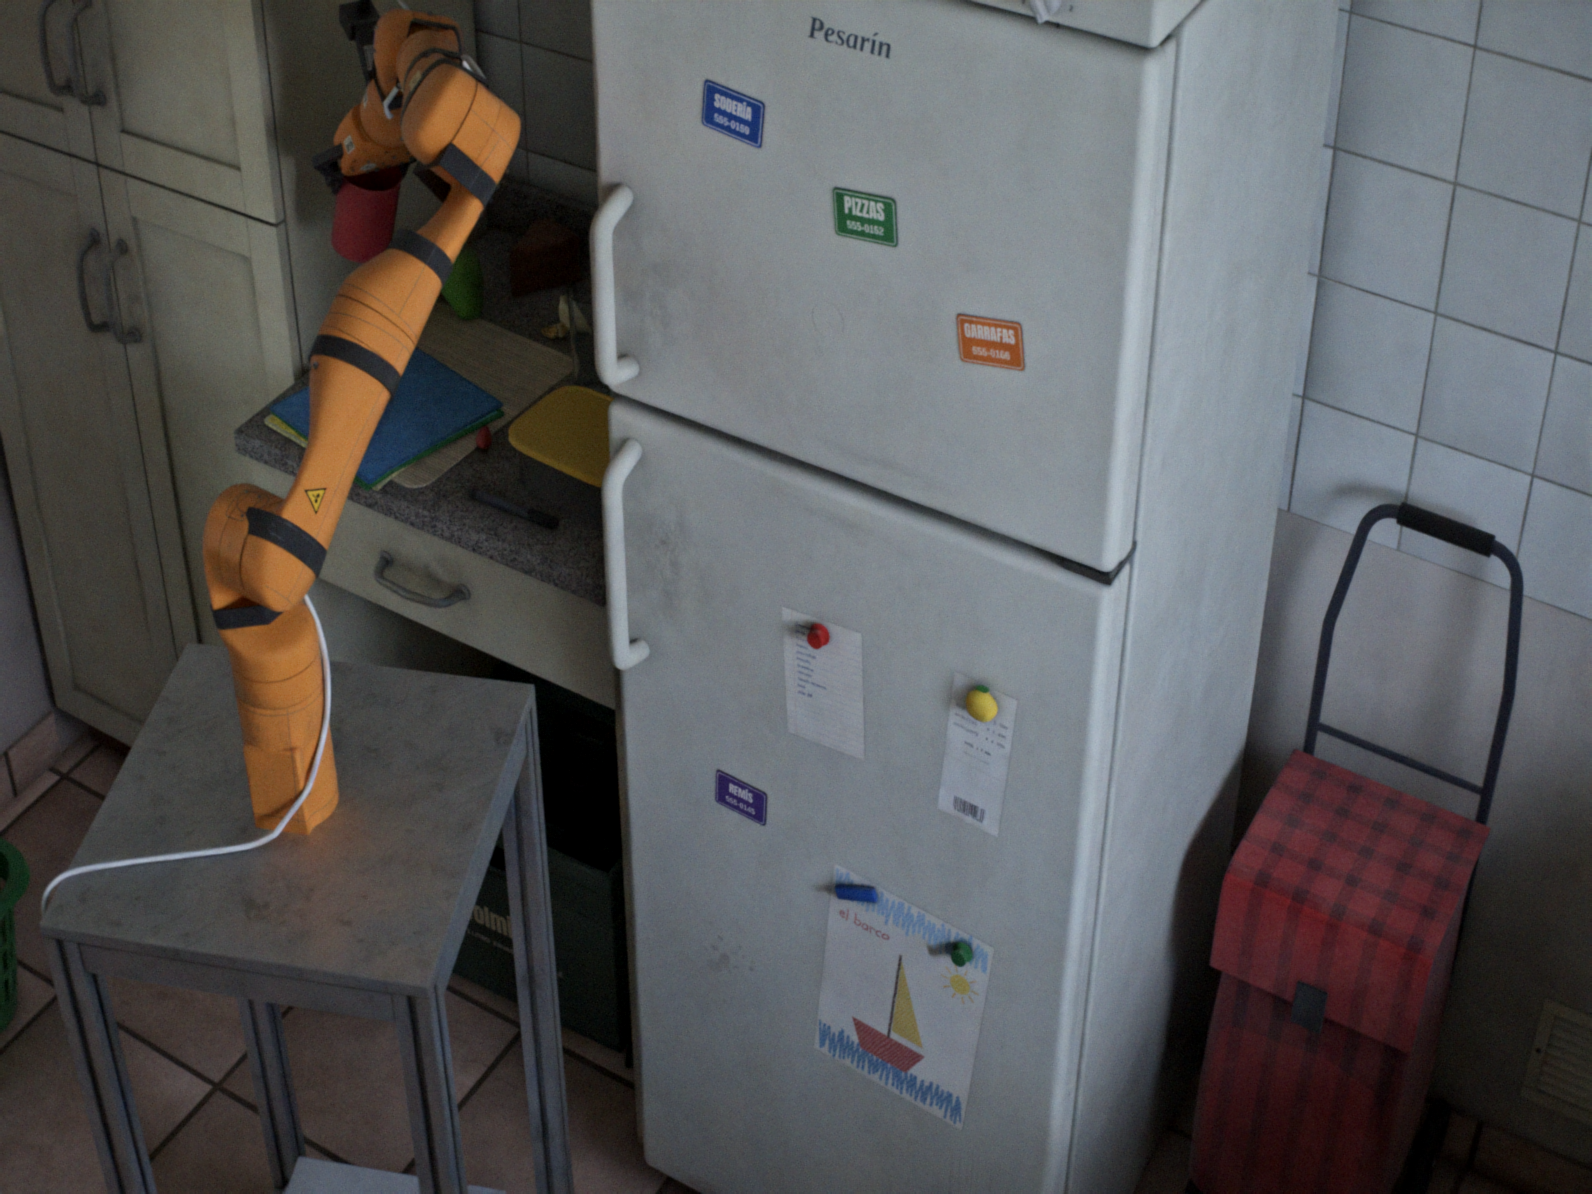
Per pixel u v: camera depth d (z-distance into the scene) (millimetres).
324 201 2935
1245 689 2809
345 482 2135
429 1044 2141
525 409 2890
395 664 3302
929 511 2252
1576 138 2359
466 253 3028
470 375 2947
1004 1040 2521
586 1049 3294
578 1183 3103
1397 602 2757
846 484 2289
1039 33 1919
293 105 2825
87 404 3286
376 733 2377
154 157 2934
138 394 3190
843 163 2093
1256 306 2369
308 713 2202
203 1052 3280
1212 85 2028
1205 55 1987
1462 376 2566
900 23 1989
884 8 1990
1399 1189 3077
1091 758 2265
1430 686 2786
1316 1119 2744
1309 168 2426
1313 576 2809
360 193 2739
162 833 2257
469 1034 3315
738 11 2078
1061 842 2335
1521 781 2773
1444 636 2741
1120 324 2008
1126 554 2169
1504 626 2687
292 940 2144
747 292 2228
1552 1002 2894
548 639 2735
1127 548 2166
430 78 2180
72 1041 2239
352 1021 3332
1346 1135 2727
